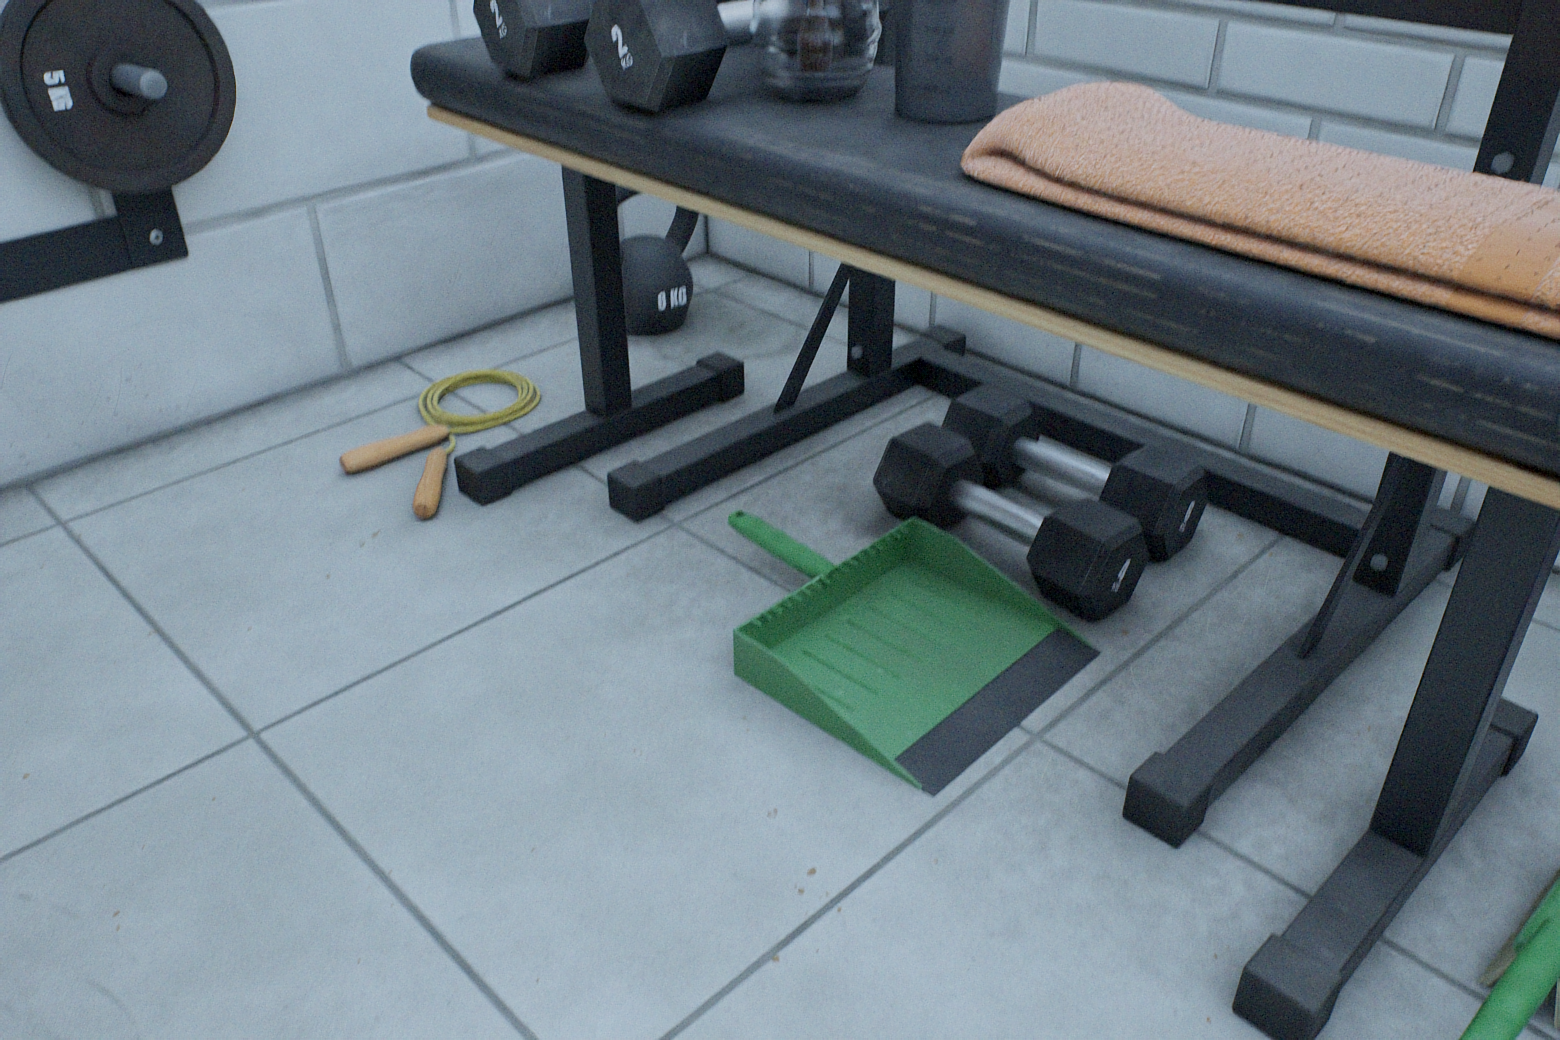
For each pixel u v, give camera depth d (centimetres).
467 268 162.9
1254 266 66.5
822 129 90.2
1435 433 61.2
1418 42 109.8
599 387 135.9
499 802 93.6
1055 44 135.2
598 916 84.5
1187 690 104.3
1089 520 110.2
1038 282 73.9
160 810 93.1
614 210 127.3
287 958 81.7
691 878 87.3
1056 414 139.3
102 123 121.8
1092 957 81.5
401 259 155.6
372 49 142.7
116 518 128.1
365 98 144.4
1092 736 99.5
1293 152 73.2
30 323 128.3
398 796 94.2
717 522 127.0
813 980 80.1
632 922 84.1
